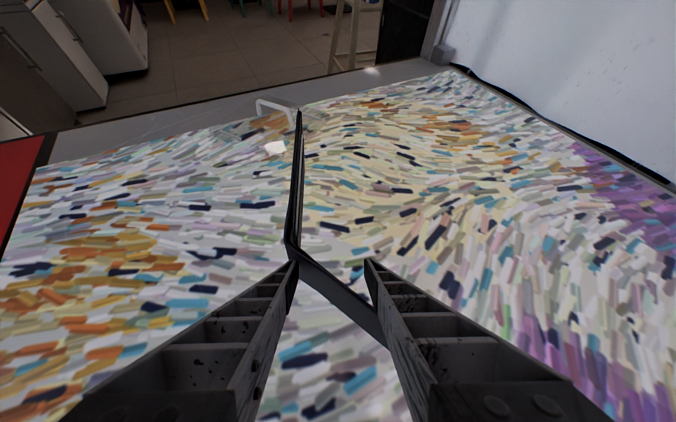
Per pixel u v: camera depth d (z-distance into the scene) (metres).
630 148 0.396
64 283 0.259
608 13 0.358
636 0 0.331
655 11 0.323
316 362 0.218
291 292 0.121
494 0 0.504
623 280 0.270
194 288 0.258
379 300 0.108
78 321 0.236
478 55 0.571
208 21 2.979
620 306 0.252
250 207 0.325
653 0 0.320
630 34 0.347
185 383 0.067
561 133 0.439
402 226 0.310
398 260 0.281
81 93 1.624
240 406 0.055
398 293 0.110
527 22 0.457
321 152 0.397
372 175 0.366
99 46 1.781
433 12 0.567
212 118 0.455
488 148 0.410
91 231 0.299
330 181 0.357
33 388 0.204
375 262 0.140
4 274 0.264
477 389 0.051
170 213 0.317
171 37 2.632
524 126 0.451
